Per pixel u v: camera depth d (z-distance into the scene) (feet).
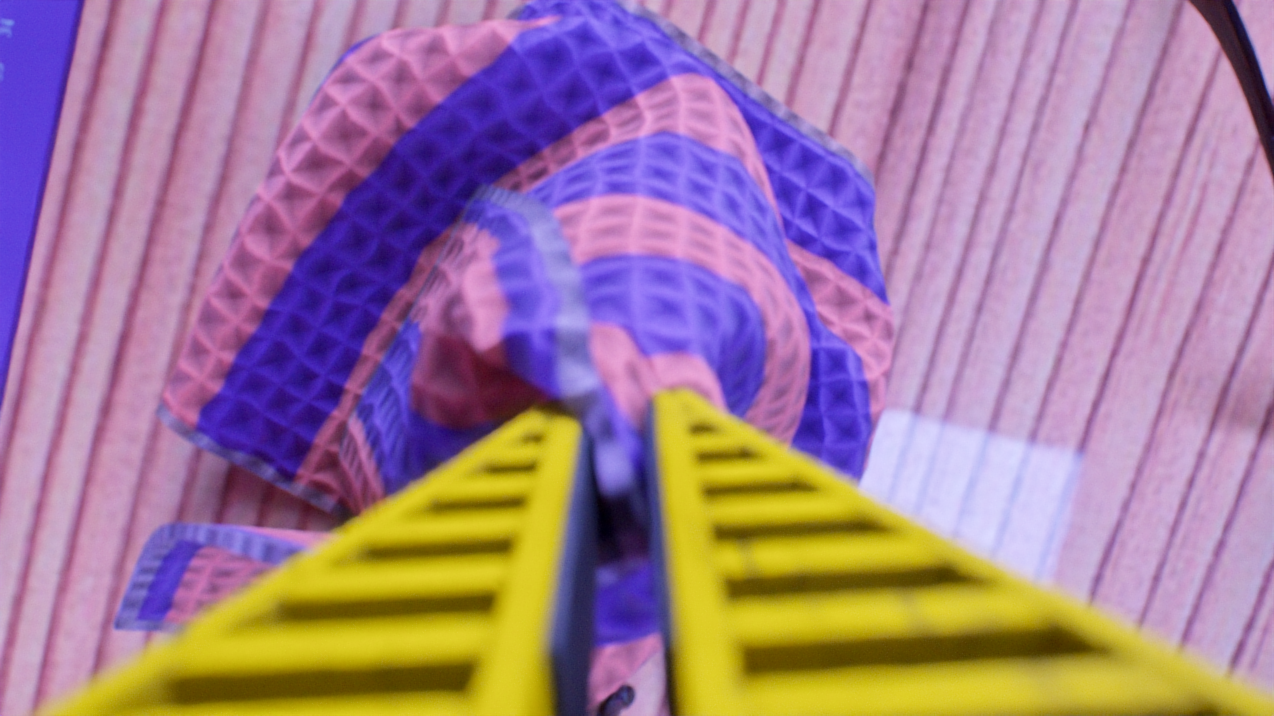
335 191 0.609
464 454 0.379
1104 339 0.778
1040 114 0.751
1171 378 0.790
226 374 0.634
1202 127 0.770
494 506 0.242
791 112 0.714
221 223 0.678
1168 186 0.772
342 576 0.197
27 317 0.667
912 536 0.199
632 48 0.621
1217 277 0.786
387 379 0.615
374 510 0.547
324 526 0.710
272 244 0.610
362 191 0.618
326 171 0.602
